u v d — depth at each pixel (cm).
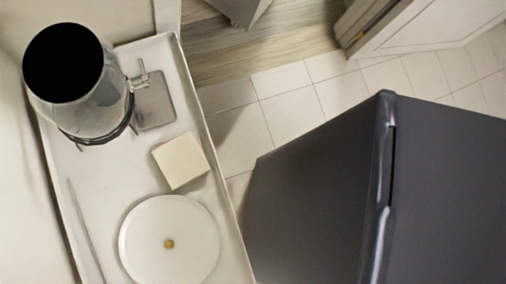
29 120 99.8
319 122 187.3
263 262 127.9
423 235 62.7
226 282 93.1
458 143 66.5
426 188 64.7
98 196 97.8
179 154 96.8
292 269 95.9
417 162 65.8
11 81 92.7
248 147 184.8
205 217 95.5
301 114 188.1
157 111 102.1
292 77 192.1
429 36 168.3
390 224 60.4
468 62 195.0
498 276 59.8
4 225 63.6
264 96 190.0
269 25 198.0
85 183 98.5
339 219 72.6
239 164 183.1
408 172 65.4
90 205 97.3
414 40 172.3
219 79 191.8
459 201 63.9
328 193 81.6
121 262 94.3
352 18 173.4
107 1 87.2
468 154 66.0
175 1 94.8
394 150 66.7
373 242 59.8
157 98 102.8
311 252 84.4
